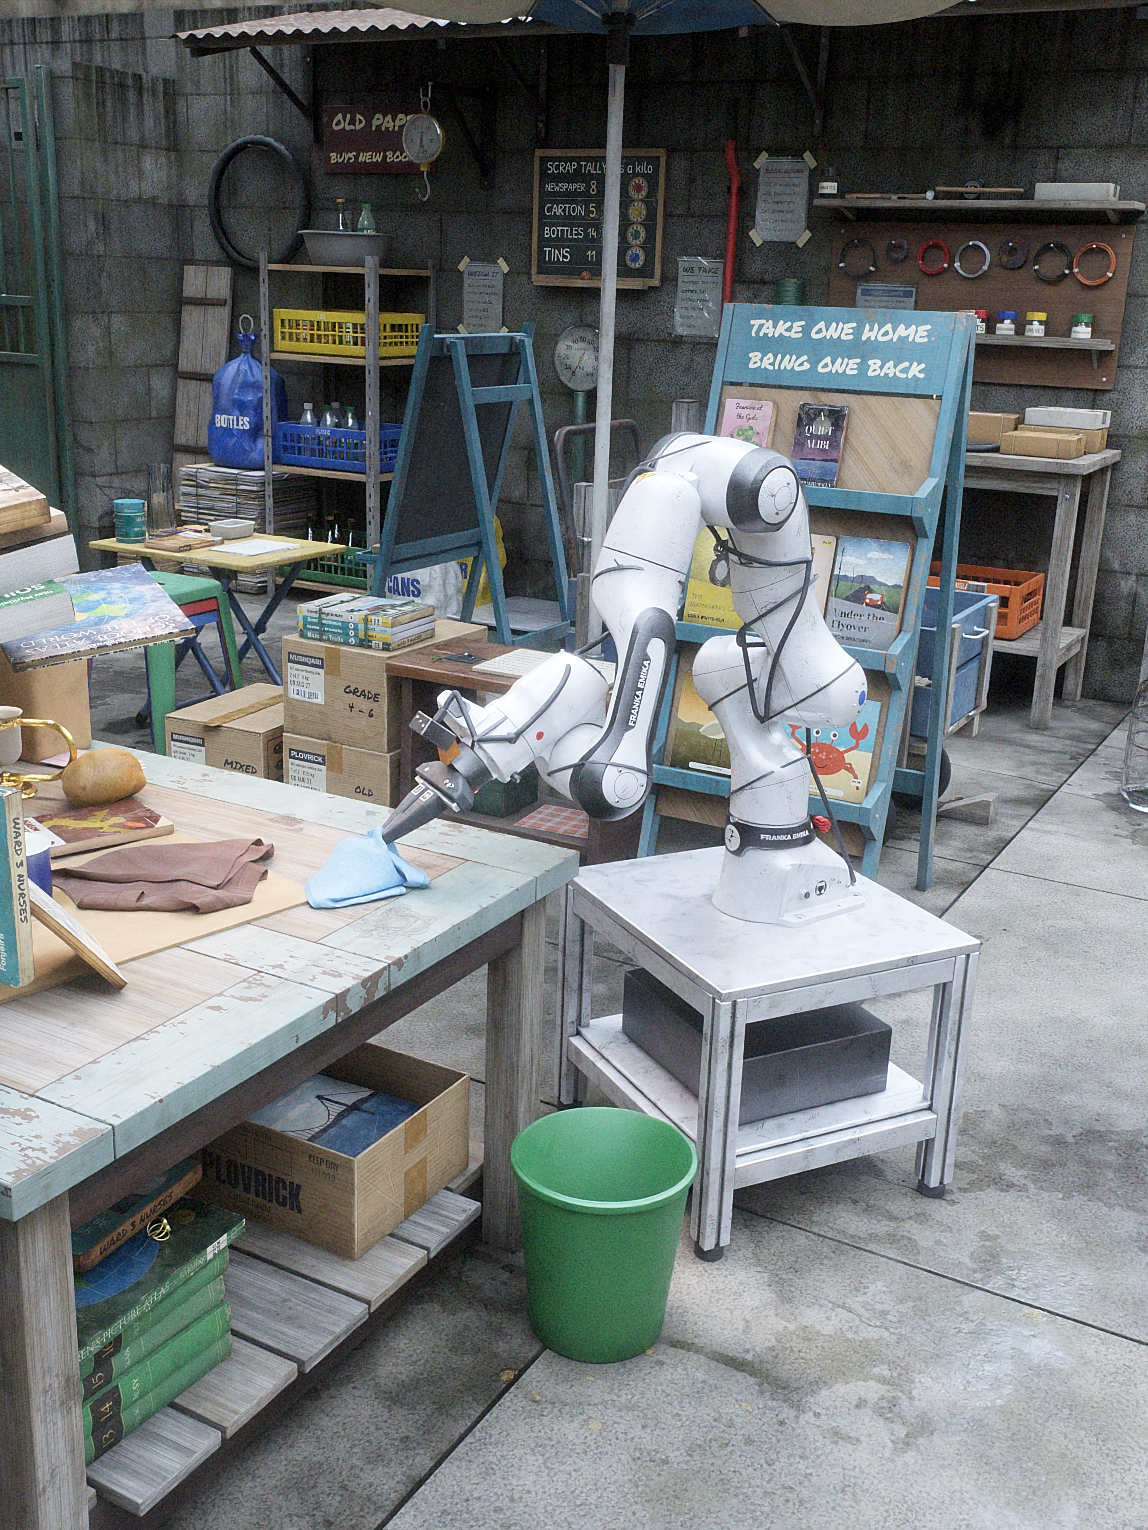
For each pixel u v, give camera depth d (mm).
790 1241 2177
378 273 5667
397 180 5966
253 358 6233
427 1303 2019
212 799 2158
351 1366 1899
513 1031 2034
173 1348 1644
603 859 3305
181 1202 1733
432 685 3490
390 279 6086
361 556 4330
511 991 2020
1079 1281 2116
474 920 1811
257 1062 1499
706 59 5275
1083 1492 1747
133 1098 1383
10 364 6348
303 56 6037
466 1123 2087
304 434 6006
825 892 2262
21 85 5937
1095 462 4610
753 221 5328
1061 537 4600
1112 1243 2203
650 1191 2024
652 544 1894
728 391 3196
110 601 2042
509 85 5647
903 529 3029
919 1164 2298
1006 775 4307
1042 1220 2250
